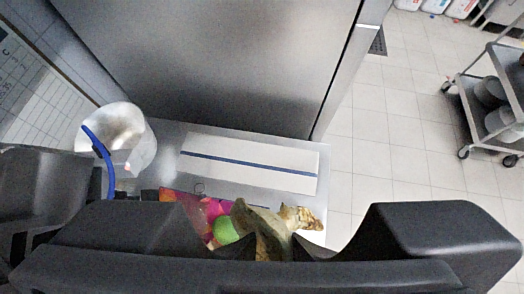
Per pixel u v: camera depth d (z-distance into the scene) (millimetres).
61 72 438
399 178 1438
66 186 135
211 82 510
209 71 475
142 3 342
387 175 1451
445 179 1417
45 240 134
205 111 640
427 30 2121
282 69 428
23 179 114
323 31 333
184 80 521
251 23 346
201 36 389
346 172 1474
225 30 368
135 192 489
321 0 289
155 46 432
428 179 1424
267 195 475
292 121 597
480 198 1344
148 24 382
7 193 105
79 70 486
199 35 388
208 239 439
